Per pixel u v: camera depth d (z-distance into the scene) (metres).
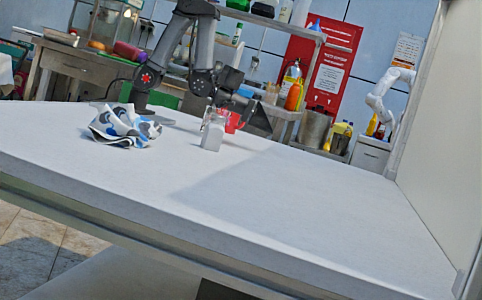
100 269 1.785
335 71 4.804
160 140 1.339
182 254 0.757
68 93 5.431
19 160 0.780
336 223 0.977
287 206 1.002
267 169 1.383
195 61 1.620
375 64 4.767
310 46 4.868
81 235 2.674
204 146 1.406
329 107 4.828
